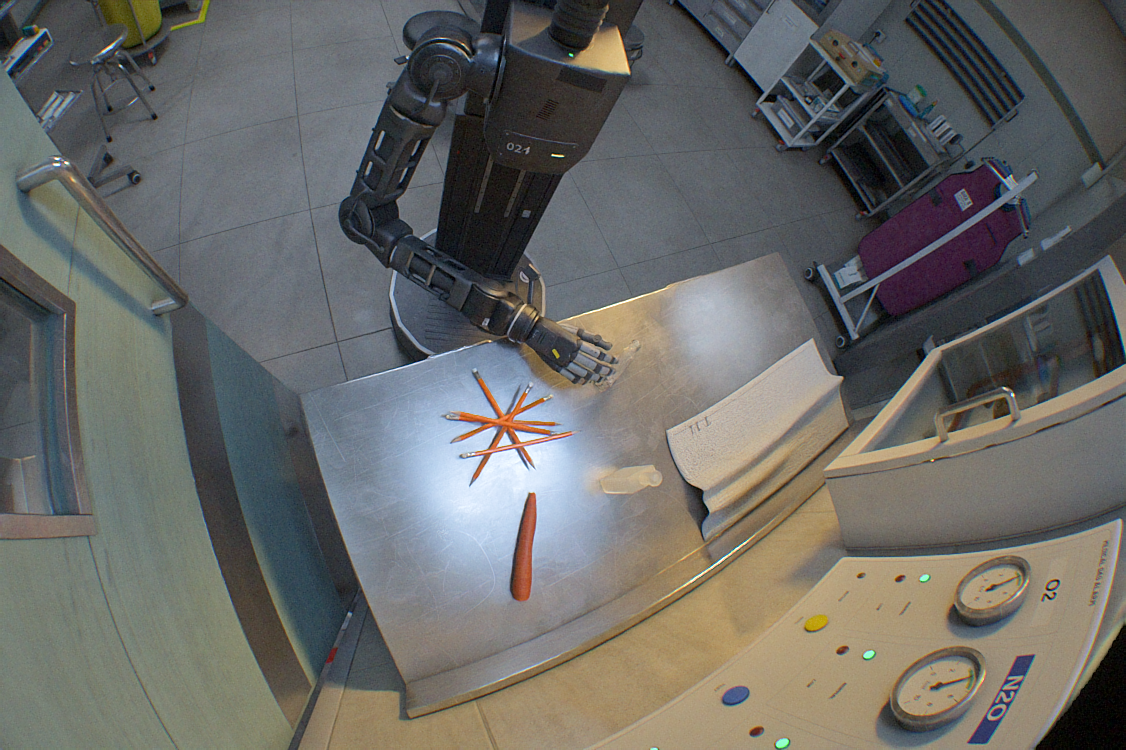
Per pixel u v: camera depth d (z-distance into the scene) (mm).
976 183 1236
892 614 188
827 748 107
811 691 167
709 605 453
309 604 666
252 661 356
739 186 2352
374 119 1937
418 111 556
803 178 2617
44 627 107
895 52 2138
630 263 1908
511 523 598
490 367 694
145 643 202
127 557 245
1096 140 791
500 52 514
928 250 1429
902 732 80
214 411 603
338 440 593
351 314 1535
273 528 676
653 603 504
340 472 574
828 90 2697
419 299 1356
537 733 300
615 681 362
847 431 788
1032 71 1134
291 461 1001
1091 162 884
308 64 2018
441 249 1300
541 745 277
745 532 600
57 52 1705
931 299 1619
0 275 185
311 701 921
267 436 867
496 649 507
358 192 680
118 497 273
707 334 816
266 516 667
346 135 1863
